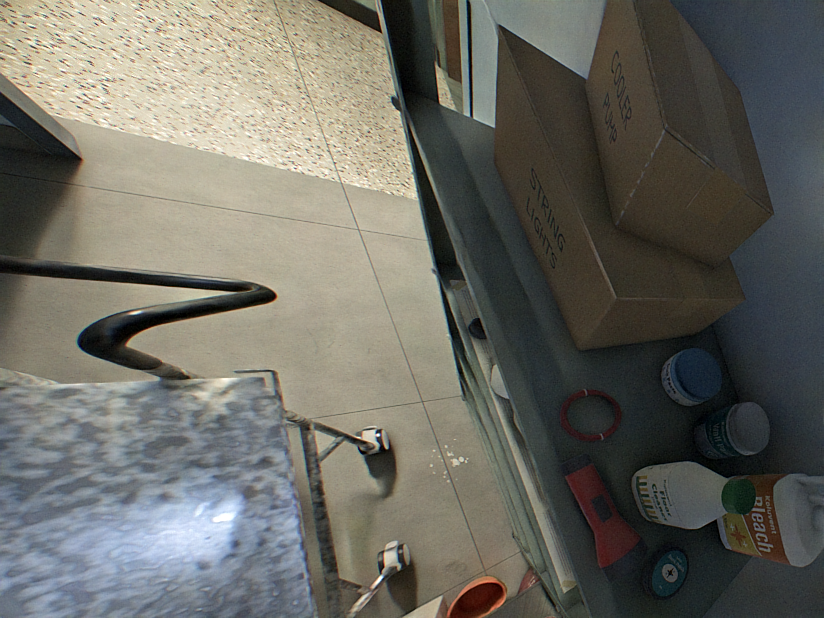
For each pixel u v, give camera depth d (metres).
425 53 0.291
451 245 0.524
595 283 0.287
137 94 0.925
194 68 1.017
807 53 0.380
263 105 1.111
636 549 0.324
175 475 0.459
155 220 0.895
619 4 0.238
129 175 0.882
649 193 0.260
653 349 0.474
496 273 0.330
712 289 0.391
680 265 0.352
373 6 1.373
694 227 0.317
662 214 0.288
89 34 0.891
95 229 0.826
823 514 0.360
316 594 0.937
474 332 0.552
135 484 0.436
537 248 0.354
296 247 1.084
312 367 1.043
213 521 0.472
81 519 0.405
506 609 0.769
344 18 1.359
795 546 0.357
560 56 0.531
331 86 1.267
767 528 0.393
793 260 0.466
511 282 0.339
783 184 0.446
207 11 1.069
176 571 0.442
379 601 1.023
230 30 1.098
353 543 1.014
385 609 1.028
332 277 1.131
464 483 1.263
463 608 1.161
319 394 1.039
